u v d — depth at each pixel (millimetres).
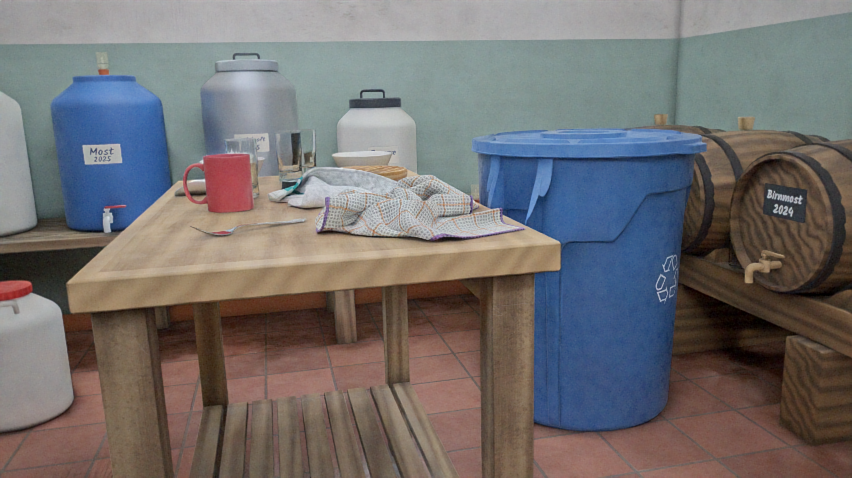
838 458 1829
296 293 813
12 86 2804
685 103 3440
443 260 846
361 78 3126
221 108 2596
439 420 2106
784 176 1936
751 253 2094
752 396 2211
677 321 2544
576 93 3384
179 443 2008
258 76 2622
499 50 3250
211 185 1177
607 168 1797
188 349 2775
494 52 3247
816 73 2612
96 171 2501
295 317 3147
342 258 821
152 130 2604
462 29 3189
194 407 2243
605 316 1912
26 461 1930
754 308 2143
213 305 1704
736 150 2331
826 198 1767
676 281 2038
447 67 3208
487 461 974
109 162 2504
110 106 2473
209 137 2664
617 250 1868
